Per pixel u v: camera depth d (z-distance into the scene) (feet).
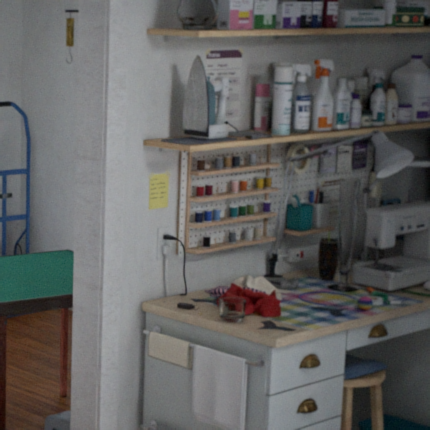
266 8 14.398
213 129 14.239
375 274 15.397
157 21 14.201
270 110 15.686
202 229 15.133
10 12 25.705
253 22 14.315
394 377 16.544
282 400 13.573
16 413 19.527
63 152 25.444
